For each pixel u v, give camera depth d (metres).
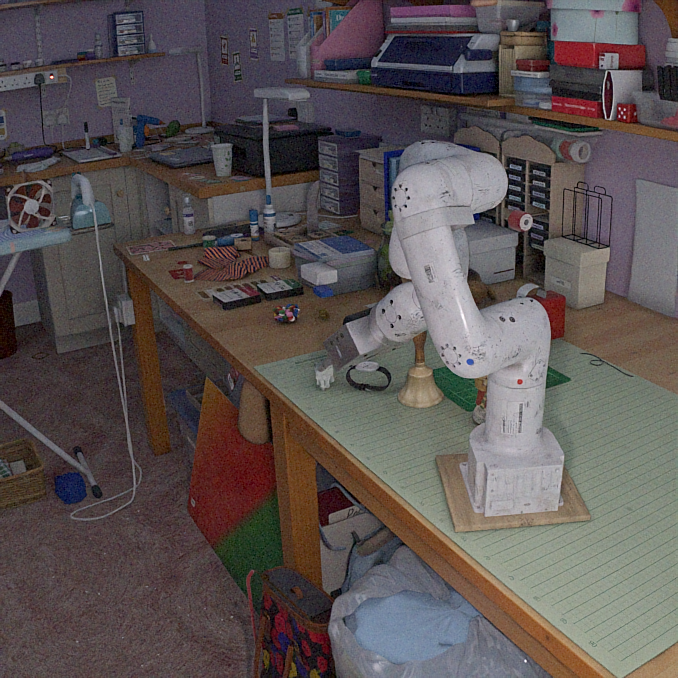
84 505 2.445
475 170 0.983
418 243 0.949
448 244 0.935
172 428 2.918
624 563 0.948
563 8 1.538
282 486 1.602
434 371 1.513
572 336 1.657
